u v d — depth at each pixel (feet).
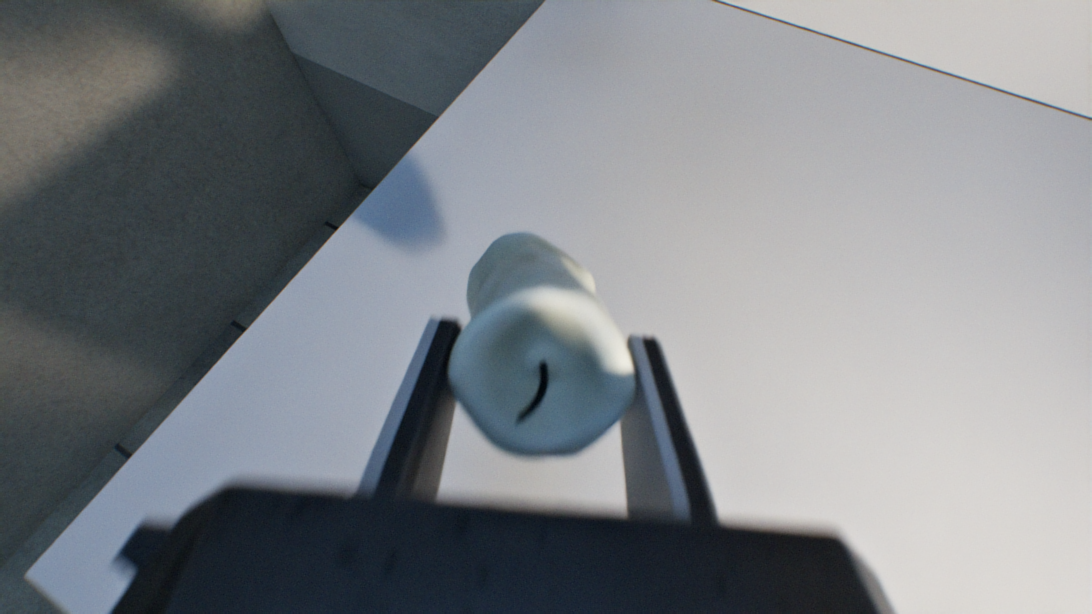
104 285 2.827
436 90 2.706
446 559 0.195
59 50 2.174
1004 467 0.799
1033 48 1.096
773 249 0.991
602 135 1.135
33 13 2.046
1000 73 1.164
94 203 2.583
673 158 1.102
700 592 0.193
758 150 1.111
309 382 0.873
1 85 2.062
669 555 0.204
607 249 0.994
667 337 0.907
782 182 1.069
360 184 4.428
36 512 3.113
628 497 0.364
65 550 0.755
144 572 0.211
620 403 0.360
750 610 0.190
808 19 1.280
